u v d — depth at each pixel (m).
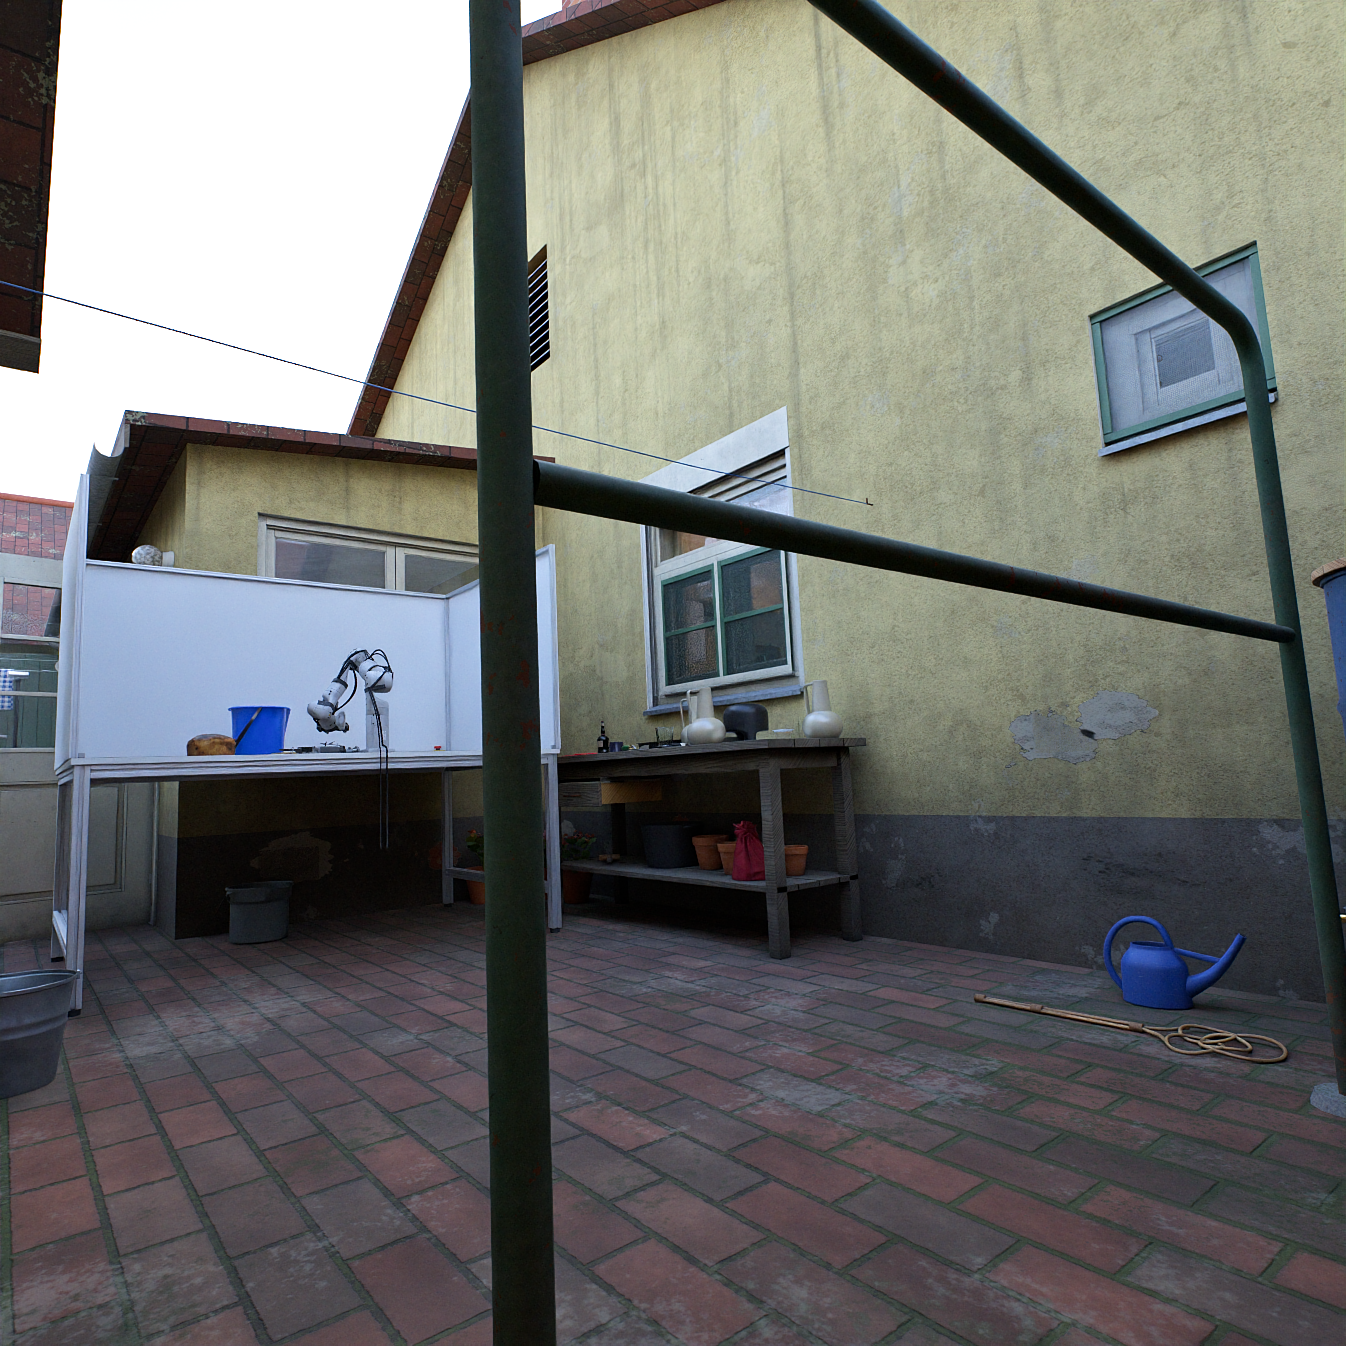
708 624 4.428
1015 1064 1.943
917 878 3.320
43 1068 2.093
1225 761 2.501
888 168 3.572
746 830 3.448
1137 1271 1.146
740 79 4.346
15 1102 1.994
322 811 4.668
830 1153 1.538
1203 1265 1.153
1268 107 2.481
